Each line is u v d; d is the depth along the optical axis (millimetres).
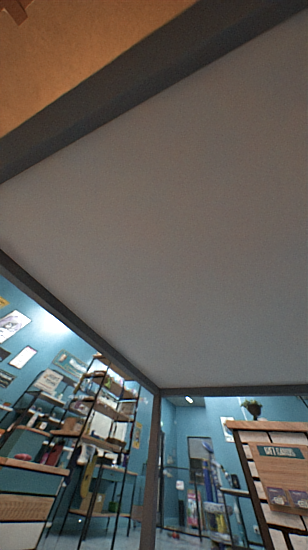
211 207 272
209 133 217
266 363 543
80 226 315
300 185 241
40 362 3370
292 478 855
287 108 197
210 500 2766
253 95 193
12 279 376
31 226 326
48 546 1944
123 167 250
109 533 2858
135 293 409
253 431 1074
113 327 506
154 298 413
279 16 155
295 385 607
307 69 178
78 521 2831
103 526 3127
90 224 311
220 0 141
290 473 871
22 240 348
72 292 429
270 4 142
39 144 217
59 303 448
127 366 607
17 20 293
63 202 291
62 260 369
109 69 171
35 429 1389
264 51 174
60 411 3318
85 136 232
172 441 6406
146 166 246
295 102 193
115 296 422
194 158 235
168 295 402
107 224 307
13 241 351
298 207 259
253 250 310
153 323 474
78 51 1082
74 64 1117
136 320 474
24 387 2958
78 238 331
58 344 3885
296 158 224
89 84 179
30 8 1000
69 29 1032
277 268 327
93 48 1068
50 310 433
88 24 1014
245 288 365
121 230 312
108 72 173
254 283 355
